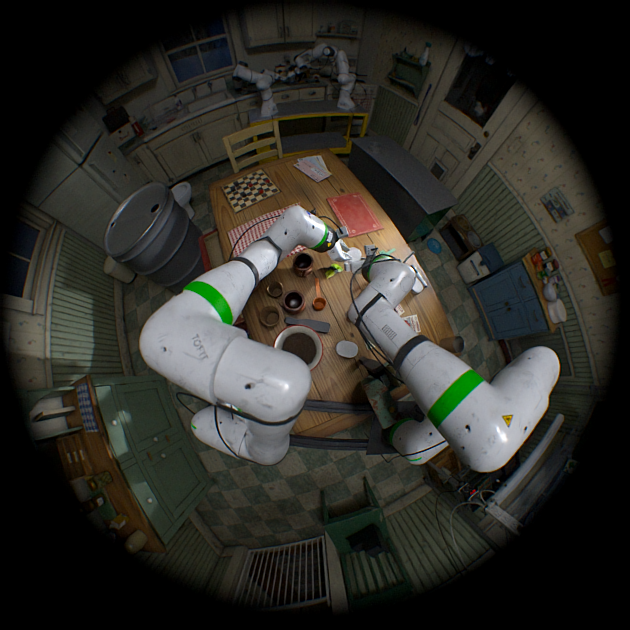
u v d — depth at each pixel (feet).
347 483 4.092
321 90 4.746
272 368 0.766
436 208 3.685
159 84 2.950
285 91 4.448
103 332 3.918
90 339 3.310
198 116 4.124
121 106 2.647
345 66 3.034
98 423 1.837
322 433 2.359
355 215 3.166
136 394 3.270
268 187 3.325
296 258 2.702
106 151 2.700
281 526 3.603
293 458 4.306
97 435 1.761
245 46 2.908
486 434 0.542
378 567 1.822
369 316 1.559
